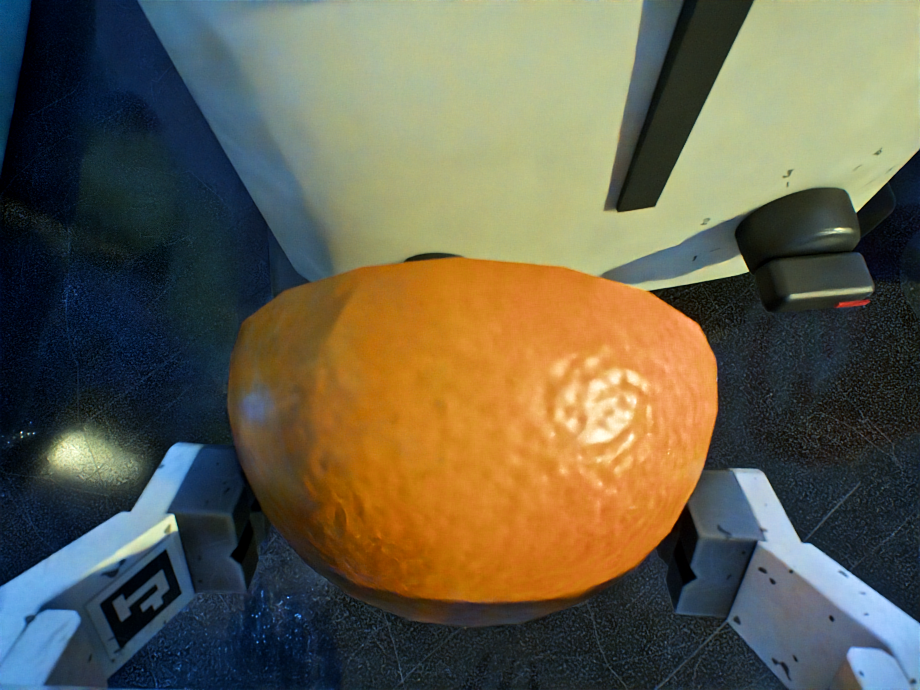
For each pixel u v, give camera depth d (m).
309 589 0.172
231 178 0.213
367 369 0.074
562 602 0.088
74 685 0.078
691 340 0.085
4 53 0.206
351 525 0.078
